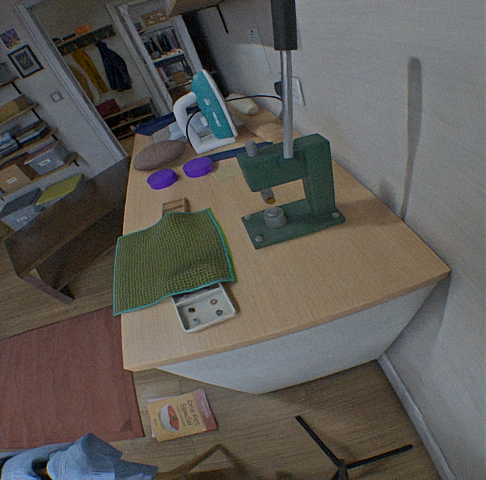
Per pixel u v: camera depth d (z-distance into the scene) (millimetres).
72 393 1209
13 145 1924
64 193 2363
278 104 898
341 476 533
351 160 608
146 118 3894
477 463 422
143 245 620
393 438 810
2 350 1502
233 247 560
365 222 527
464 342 430
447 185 345
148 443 979
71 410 1136
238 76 1228
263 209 621
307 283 463
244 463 861
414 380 746
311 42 467
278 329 416
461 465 507
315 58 495
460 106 253
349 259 477
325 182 478
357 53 366
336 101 525
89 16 2504
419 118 331
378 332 606
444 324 488
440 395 583
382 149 464
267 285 479
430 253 442
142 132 1211
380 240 489
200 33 1541
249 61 927
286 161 400
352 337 571
